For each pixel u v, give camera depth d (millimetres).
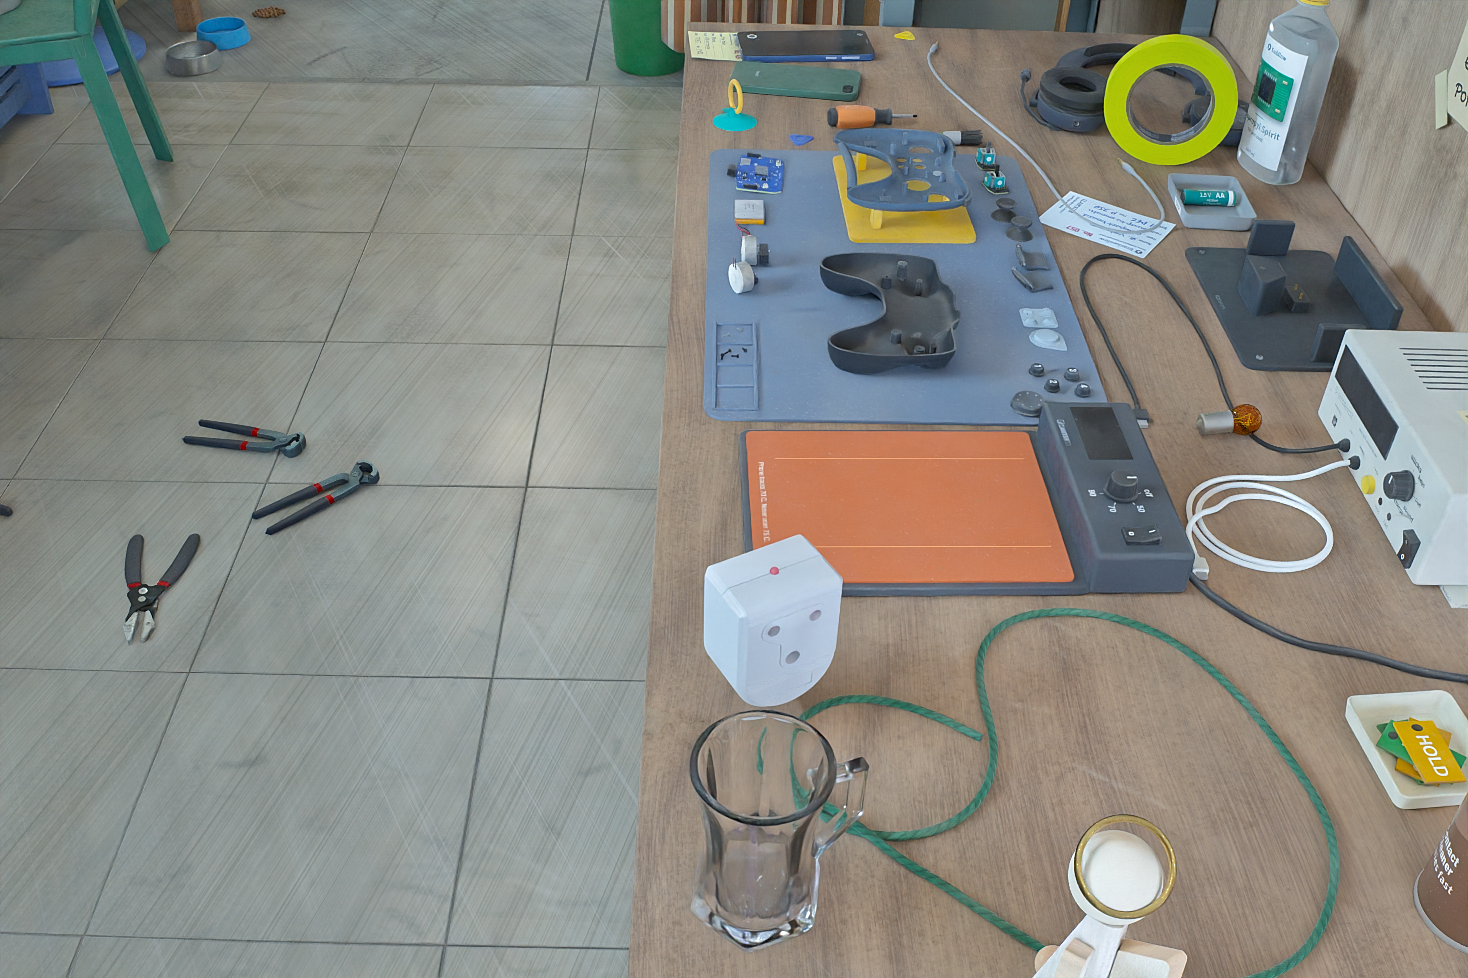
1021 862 705
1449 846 658
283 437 2192
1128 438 936
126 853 1586
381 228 2770
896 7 1633
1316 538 911
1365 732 759
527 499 2109
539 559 2003
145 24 3634
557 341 2455
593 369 2389
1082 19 2191
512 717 1766
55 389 2310
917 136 1310
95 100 2493
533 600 1936
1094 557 845
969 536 889
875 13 3240
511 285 2604
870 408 1010
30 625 1872
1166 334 1105
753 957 659
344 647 1856
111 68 3354
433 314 2518
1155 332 1107
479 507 2093
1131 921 509
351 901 1546
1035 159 1352
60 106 3216
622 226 2795
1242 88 1511
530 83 3352
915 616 845
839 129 1395
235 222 2778
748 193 1272
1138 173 1334
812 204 1258
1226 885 695
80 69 2455
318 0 3789
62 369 2357
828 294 1134
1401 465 888
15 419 2241
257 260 2659
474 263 2665
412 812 1646
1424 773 741
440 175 2958
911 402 1017
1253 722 782
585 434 2242
